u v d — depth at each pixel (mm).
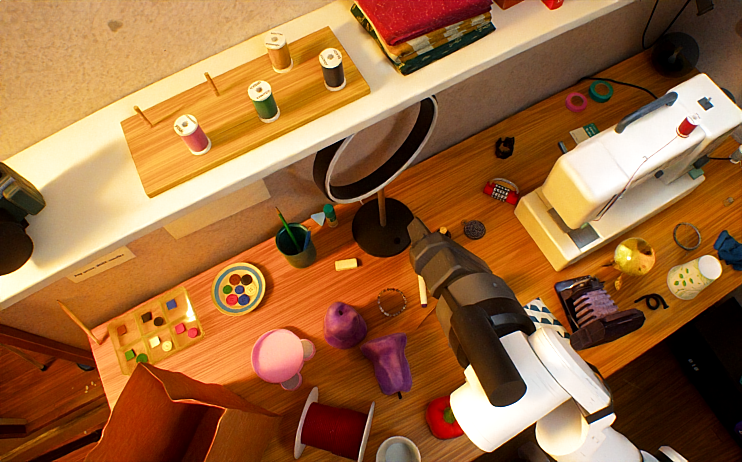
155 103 630
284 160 590
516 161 1183
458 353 497
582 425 460
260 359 1036
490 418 437
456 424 910
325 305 1079
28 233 571
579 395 426
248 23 643
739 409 1529
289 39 655
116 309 1117
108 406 1626
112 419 680
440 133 1168
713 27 1179
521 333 453
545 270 1077
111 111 630
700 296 1031
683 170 982
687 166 966
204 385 925
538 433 502
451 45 623
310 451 969
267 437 954
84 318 1077
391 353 955
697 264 951
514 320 481
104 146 610
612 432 489
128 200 578
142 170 579
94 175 594
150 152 588
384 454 940
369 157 1098
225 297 1095
